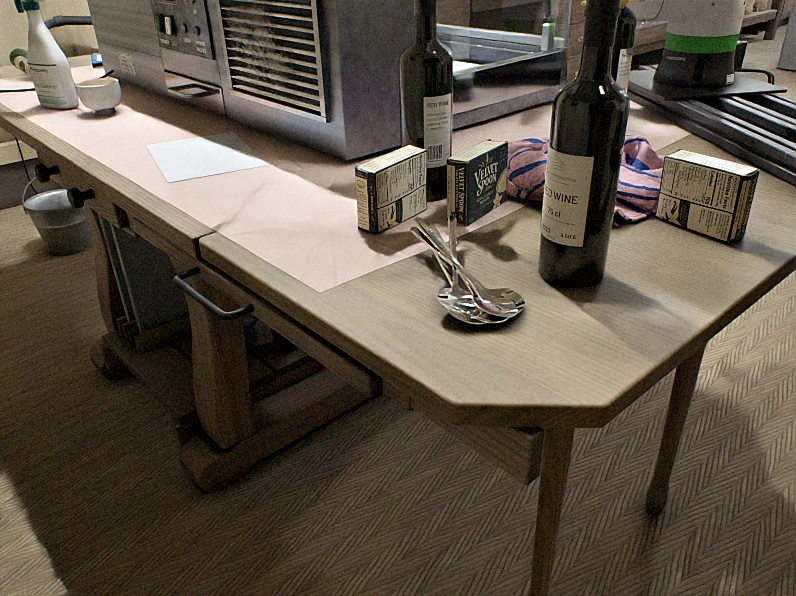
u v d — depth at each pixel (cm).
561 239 69.7
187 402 146.2
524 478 58.1
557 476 92.2
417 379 58.8
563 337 63.8
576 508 136.8
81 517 138.7
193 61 138.3
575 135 63.9
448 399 56.2
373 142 112.2
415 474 146.4
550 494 94.2
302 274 76.6
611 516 134.7
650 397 167.3
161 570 126.7
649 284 72.3
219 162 113.7
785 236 81.8
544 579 103.9
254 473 148.2
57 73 146.3
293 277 76.3
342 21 99.4
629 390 57.0
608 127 63.1
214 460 139.6
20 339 200.1
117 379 179.3
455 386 57.6
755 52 560.0
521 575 123.3
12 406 171.9
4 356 192.3
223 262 82.4
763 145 101.8
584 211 67.3
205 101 139.9
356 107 107.0
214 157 116.2
